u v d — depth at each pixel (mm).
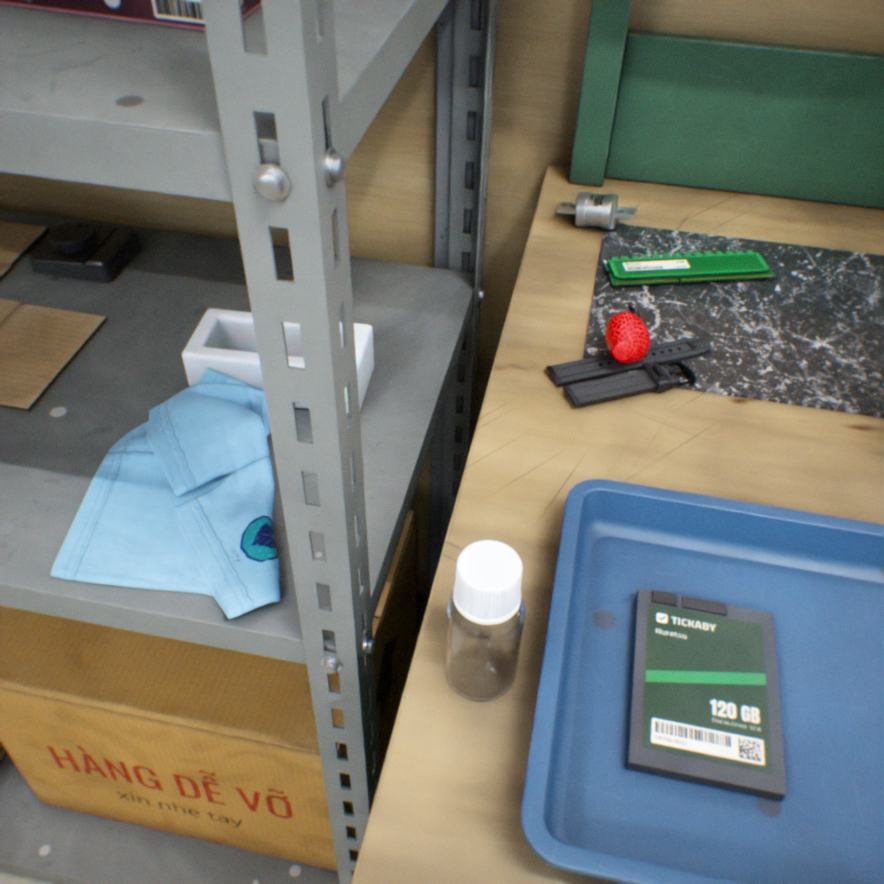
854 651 458
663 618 461
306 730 904
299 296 407
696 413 596
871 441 579
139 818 1106
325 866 1087
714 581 489
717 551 504
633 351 601
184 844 1113
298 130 351
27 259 953
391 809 396
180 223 1021
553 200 806
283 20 323
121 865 1093
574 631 460
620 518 510
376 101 449
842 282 712
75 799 1108
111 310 889
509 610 394
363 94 424
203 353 762
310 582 558
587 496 501
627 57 760
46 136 381
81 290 913
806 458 566
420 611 1373
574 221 779
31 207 1050
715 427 586
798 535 492
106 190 1012
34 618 996
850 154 776
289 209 376
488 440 572
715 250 744
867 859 382
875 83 733
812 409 601
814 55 729
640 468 556
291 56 332
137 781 1030
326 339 421
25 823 1127
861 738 423
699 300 690
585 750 415
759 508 493
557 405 599
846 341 654
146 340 855
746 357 638
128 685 937
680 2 759
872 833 390
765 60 739
